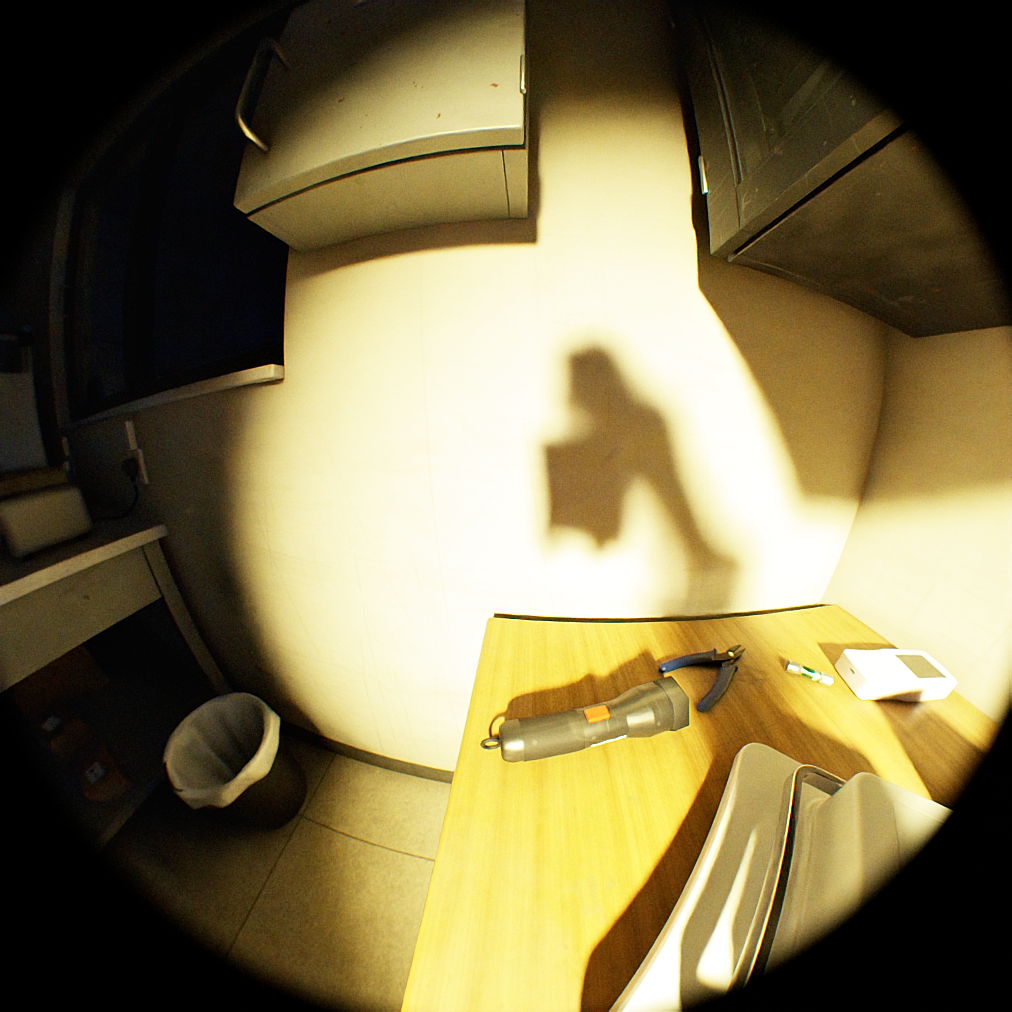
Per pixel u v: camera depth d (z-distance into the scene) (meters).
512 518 0.317
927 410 0.153
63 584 0.197
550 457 0.294
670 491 0.290
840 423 0.237
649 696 0.166
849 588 0.260
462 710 0.433
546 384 0.273
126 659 0.480
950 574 0.122
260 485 0.343
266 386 0.300
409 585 0.359
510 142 0.130
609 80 0.151
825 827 0.053
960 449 0.117
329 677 0.454
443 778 0.546
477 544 0.330
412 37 0.085
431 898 0.070
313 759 0.548
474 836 0.104
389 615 0.380
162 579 0.396
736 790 0.100
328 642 0.419
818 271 0.143
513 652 0.265
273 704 0.548
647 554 0.314
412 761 0.531
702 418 0.264
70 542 0.246
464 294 0.254
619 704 0.169
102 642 0.484
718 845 0.073
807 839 0.056
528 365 0.269
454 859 0.091
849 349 0.209
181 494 0.375
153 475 0.375
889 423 0.207
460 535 0.329
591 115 0.173
